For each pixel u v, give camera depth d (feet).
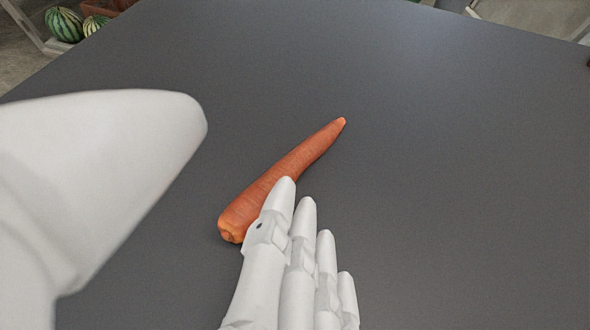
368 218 0.693
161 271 0.529
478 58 1.485
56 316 0.457
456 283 0.622
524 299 0.626
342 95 1.025
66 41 4.409
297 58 1.142
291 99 0.954
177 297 0.506
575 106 1.318
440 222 0.725
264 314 0.204
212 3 1.336
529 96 1.299
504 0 9.680
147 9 1.182
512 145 1.013
